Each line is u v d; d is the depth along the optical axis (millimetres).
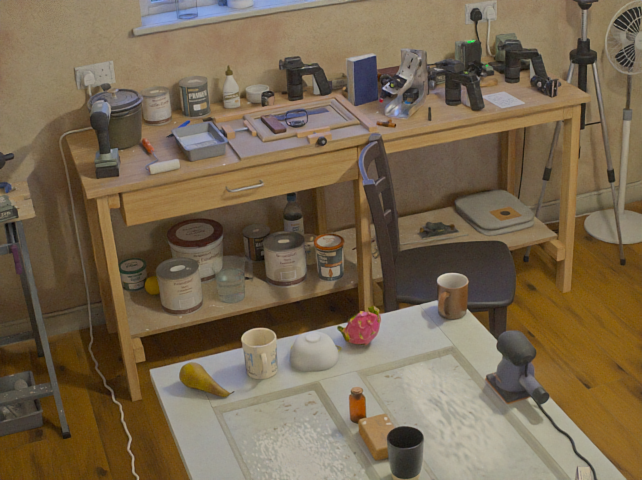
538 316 4130
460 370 2486
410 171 4486
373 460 2195
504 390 2361
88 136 3799
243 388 2455
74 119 3882
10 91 3750
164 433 3604
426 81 3846
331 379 2468
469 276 3548
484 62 4172
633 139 4835
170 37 3877
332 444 2269
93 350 4096
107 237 3472
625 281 4322
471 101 3779
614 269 4416
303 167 3609
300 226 4152
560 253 4177
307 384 2457
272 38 4018
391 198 3646
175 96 3983
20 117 3805
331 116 3789
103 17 3756
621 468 3283
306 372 2499
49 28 3703
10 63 3706
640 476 3239
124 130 3616
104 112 3347
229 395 2433
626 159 4572
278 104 3880
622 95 4705
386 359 2528
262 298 3913
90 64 3811
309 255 4102
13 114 3790
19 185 3644
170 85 3958
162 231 4205
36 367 4006
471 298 3413
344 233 4337
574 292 4272
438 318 2676
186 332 4180
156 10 3956
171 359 4014
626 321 4051
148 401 3777
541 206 4790
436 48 4278
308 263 4117
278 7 3936
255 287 3988
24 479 3404
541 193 4392
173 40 3886
